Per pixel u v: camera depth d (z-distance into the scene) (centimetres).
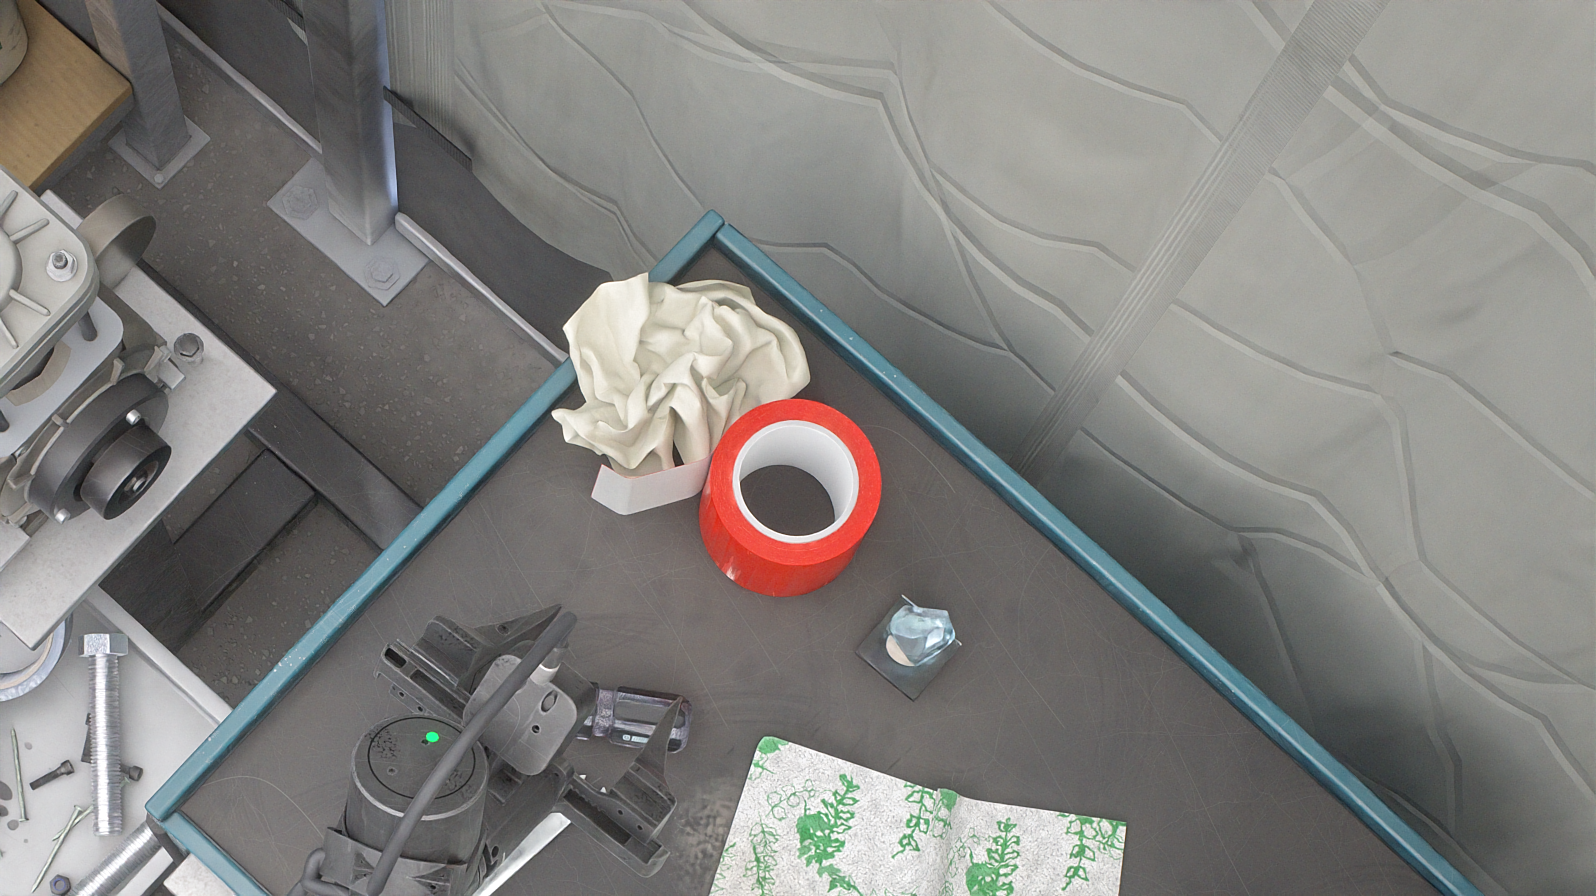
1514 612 149.6
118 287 179.8
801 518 160.1
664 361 159.9
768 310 161.9
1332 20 116.9
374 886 129.7
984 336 174.4
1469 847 180.5
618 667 158.8
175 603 226.6
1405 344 138.1
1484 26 109.1
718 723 158.3
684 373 155.5
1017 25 139.0
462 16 197.5
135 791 194.8
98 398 165.7
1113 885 156.4
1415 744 174.8
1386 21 113.7
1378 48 115.9
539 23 185.3
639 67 181.8
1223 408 157.0
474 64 203.4
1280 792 157.6
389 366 247.3
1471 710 164.5
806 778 157.3
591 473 160.5
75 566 177.1
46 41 231.0
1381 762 181.3
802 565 151.9
